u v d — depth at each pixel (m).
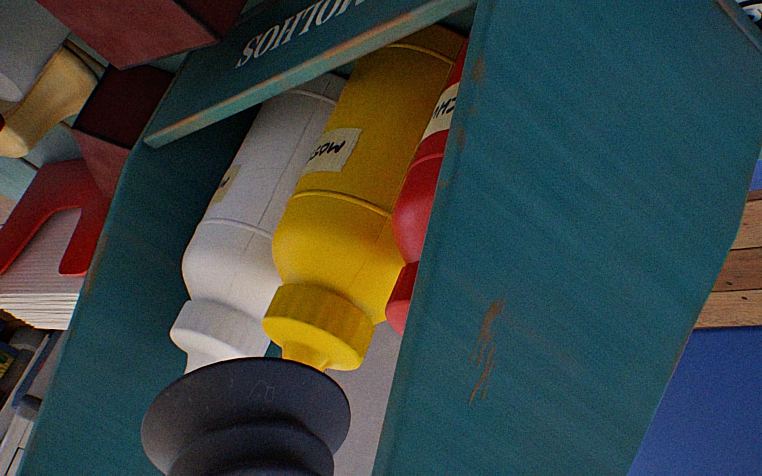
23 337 4.615
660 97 0.323
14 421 2.505
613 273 0.300
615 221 0.303
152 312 0.474
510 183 0.278
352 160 0.383
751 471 0.705
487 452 0.261
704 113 0.337
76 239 0.628
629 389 0.298
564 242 0.288
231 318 0.430
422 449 0.248
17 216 0.709
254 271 0.430
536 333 0.277
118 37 0.430
